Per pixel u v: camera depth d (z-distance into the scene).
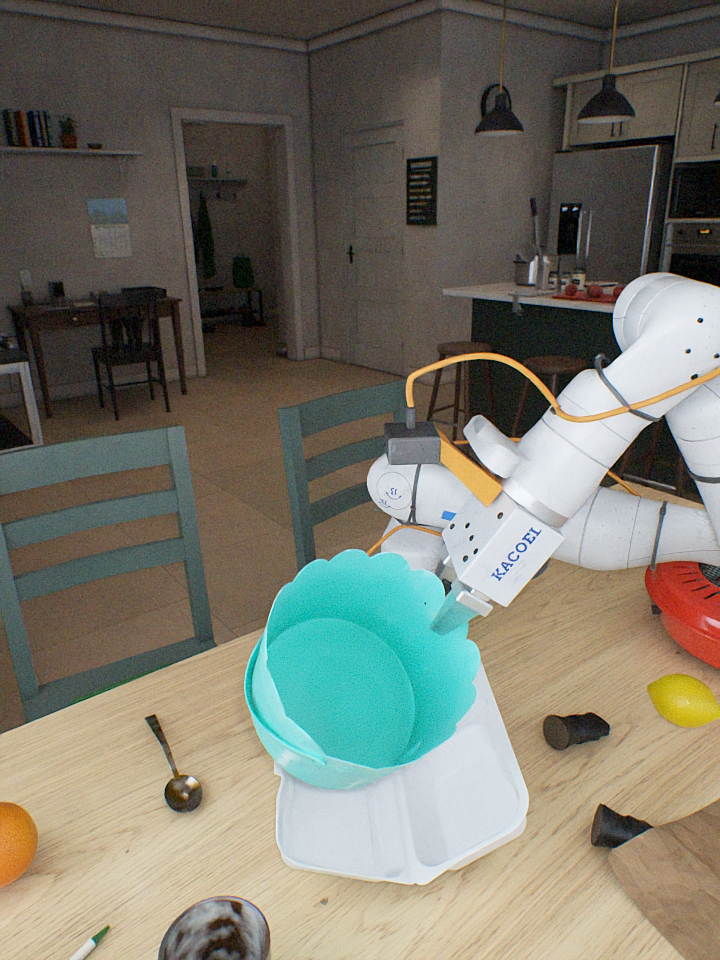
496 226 5.695
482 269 5.731
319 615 0.703
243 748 0.834
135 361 4.941
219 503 3.498
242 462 4.071
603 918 0.626
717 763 0.798
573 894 0.649
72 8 4.847
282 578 2.767
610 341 3.681
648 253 5.232
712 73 4.728
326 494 3.585
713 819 0.723
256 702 0.602
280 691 0.651
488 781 0.721
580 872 0.670
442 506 0.809
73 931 0.624
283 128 6.094
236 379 6.125
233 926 0.556
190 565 1.521
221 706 0.906
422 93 5.124
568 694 0.916
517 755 0.815
